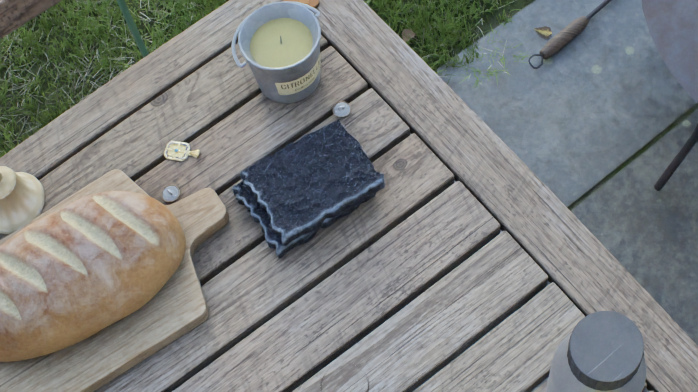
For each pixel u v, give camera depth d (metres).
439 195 1.299
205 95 1.391
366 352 1.219
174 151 1.356
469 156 1.318
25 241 1.193
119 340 1.228
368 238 1.282
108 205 1.215
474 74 2.252
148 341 1.225
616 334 0.916
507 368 1.196
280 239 1.272
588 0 2.314
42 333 1.174
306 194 1.271
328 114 1.369
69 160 1.366
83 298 1.173
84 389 1.206
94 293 1.175
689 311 1.981
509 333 1.214
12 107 2.300
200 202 1.299
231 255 1.287
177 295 1.247
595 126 2.174
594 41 2.265
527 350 1.203
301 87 1.344
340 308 1.245
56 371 1.217
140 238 1.194
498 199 1.289
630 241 2.055
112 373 1.216
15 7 1.540
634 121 2.172
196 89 1.396
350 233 1.286
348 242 1.281
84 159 1.364
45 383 1.211
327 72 1.390
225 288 1.268
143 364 1.234
